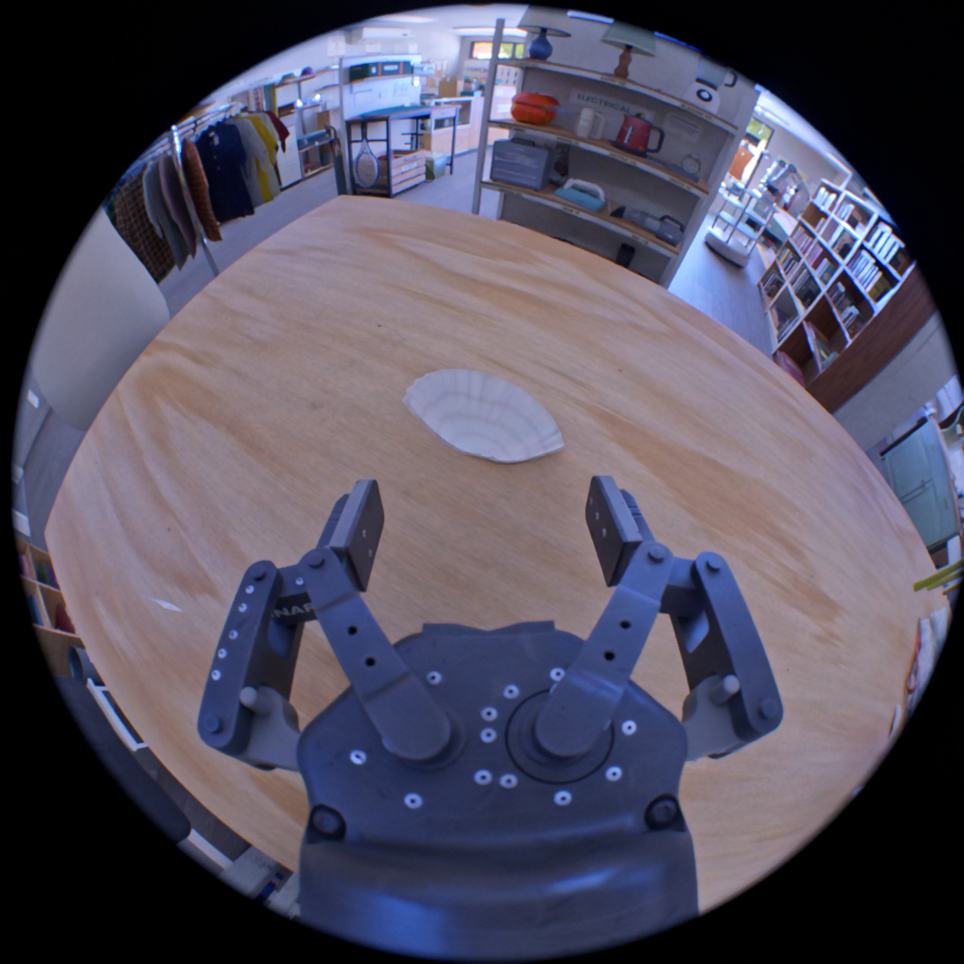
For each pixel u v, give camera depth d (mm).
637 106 858
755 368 253
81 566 117
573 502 180
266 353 200
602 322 240
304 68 1135
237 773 99
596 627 69
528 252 272
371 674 60
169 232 724
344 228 275
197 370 191
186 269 1776
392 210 295
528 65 663
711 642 73
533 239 284
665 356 235
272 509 161
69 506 129
